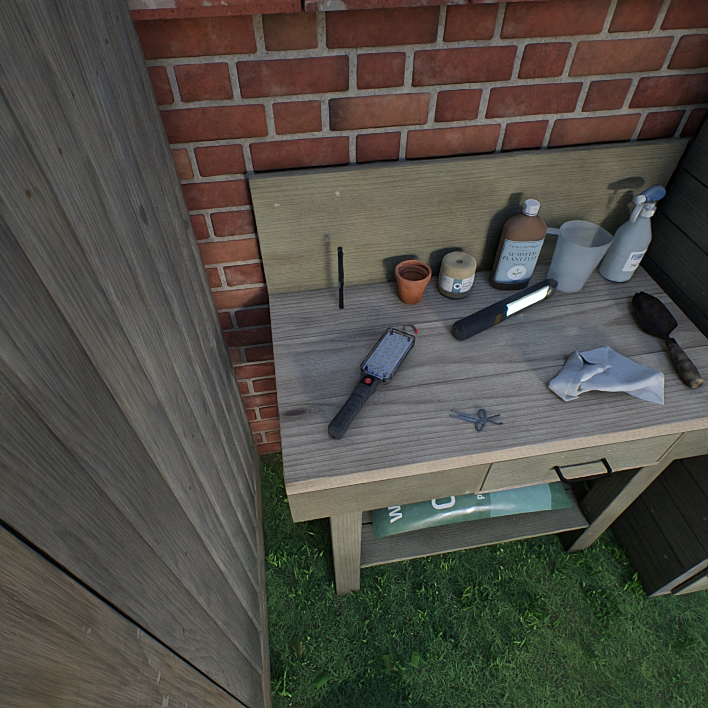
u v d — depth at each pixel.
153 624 0.539
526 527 1.468
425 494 1.040
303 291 1.266
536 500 1.422
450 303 1.233
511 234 1.142
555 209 1.208
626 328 1.172
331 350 1.127
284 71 0.915
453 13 0.890
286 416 1.004
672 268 1.278
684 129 1.150
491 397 1.035
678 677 1.405
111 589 0.446
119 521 0.500
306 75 0.926
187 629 0.671
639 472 1.221
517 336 1.155
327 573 1.602
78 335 0.461
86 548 0.412
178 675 0.595
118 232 0.606
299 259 1.189
